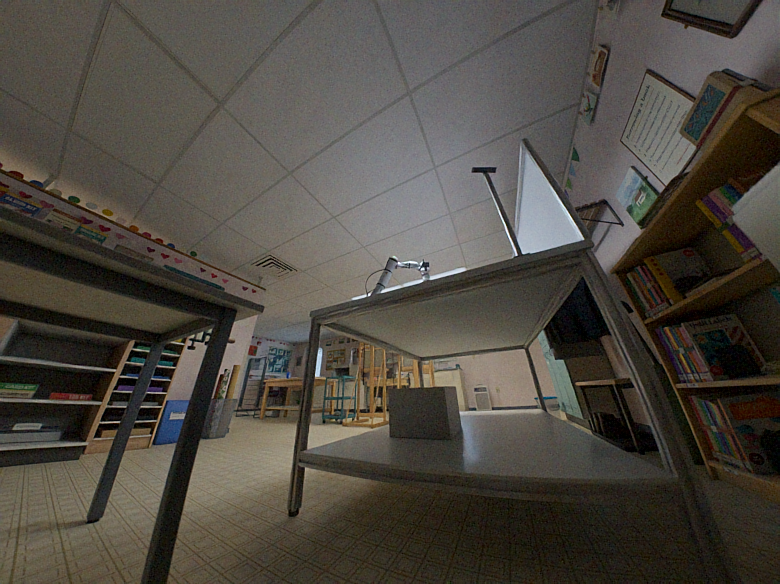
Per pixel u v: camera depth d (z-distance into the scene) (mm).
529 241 1281
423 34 1069
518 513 690
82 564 427
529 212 1145
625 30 835
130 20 918
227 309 637
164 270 480
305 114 1414
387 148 1653
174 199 1974
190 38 1020
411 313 1126
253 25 1005
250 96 1295
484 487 533
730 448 592
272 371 6757
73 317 682
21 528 518
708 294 623
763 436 528
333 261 3070
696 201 639
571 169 1714
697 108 577
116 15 895
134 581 403
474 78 1250
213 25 986
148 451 1499
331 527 675
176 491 430
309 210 2202
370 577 464
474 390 4212
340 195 2048
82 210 1737
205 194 1951
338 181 1908
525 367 4214
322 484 1034
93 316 690
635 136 999
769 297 579
